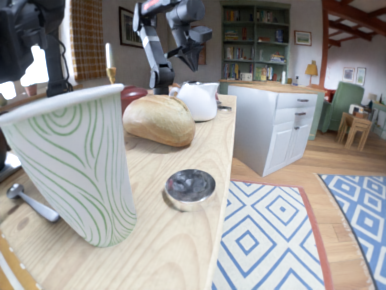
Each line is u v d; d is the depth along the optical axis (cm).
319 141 200.1
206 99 34.6
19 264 5.7
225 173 18.2
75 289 6.1
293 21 167.5
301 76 203.8
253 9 177.2
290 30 176.3
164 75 48.5
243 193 115.8
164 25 218.6
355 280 38.0
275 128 112.5
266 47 200.7
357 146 179.8
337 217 80.5
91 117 5.9
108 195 8.0
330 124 210.1
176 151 23.6
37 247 7.9
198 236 10.9
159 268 8.5
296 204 99.2
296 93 108.9
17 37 5.2
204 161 20.8
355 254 51.5
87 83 112.6
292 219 87.8
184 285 7.5
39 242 8.4
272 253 69.1
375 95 216.9
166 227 11.7
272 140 116.9
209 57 234.6
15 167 17.1
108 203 8.1
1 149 15.2
